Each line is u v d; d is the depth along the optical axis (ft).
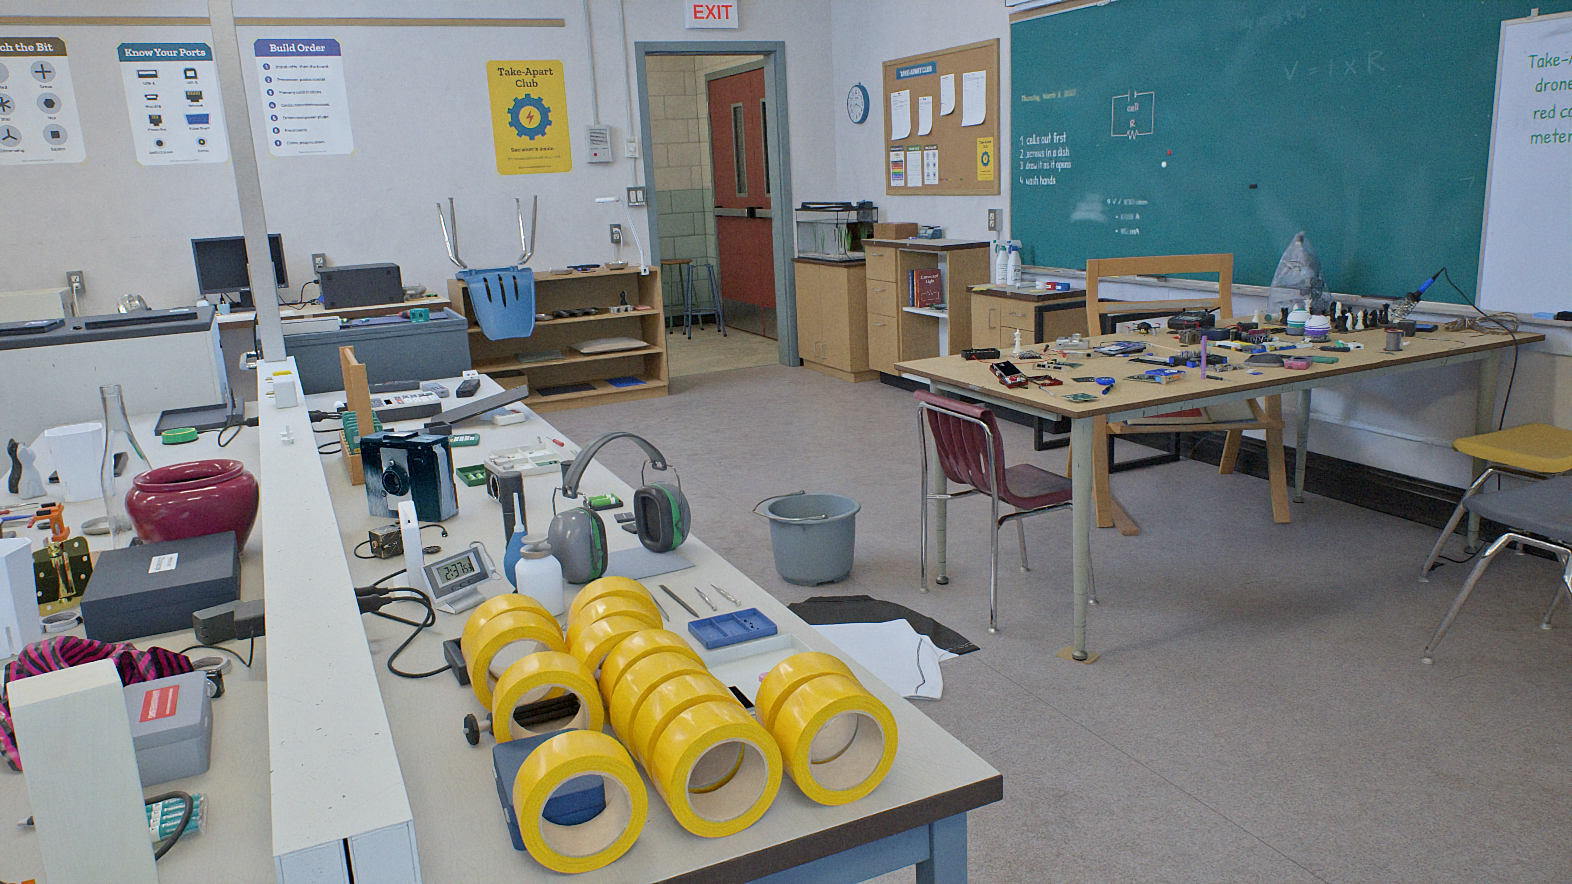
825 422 20.018
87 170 19.377
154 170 19.790
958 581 12.184
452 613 5.264
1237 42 14.682
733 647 4.597
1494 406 12.296
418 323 11.634
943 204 21.549
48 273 19.428
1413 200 12.770
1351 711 8.995
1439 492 12.992
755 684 4.375
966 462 11.059
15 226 19.102
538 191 22.619
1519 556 12.073
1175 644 10.369
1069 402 9.504
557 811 3.390
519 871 3.279
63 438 7.451
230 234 20.476
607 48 22.645
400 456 6.676
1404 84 12.669
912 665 10.173
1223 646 10.277
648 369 23.942
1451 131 12.254
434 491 6.646
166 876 3.343
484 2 21.517
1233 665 9.893
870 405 21.227
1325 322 11.649
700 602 5.252
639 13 22.777
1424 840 7.305
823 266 23.770
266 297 10.576
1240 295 15.228
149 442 9.323
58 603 5.552
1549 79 11.217
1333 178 13.671
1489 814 7.547
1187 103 15.603
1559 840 7.234
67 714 2.995
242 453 8.754
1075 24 17.430
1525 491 9.483
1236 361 10.916
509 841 3.431
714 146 31.625
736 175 30.471
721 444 18.805
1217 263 14.740
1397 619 10.659
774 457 17.786
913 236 22.065
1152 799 7.922
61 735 2.994
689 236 33.044
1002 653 10.367
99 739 3.050
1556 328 11.541
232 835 3.539
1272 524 13.483
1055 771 8.344
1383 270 13.237
